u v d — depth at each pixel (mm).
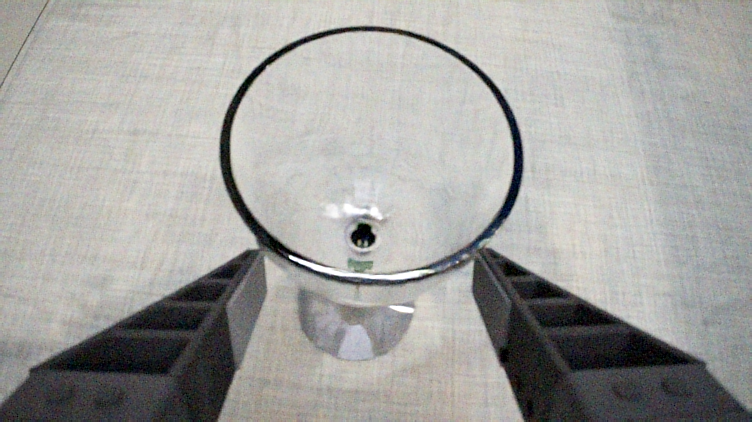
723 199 309
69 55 324
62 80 314
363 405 240
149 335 88
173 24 341
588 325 99
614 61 356
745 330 269
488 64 343
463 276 273
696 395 68
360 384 244
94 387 71
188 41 335
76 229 269
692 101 345
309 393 241
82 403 67
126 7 347
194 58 328
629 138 324
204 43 335
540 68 346
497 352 111
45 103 305
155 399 69
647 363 85
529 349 91
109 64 322
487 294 121
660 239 292
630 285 277
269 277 265
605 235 290
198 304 101
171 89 316
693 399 67
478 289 131
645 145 323
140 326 95
